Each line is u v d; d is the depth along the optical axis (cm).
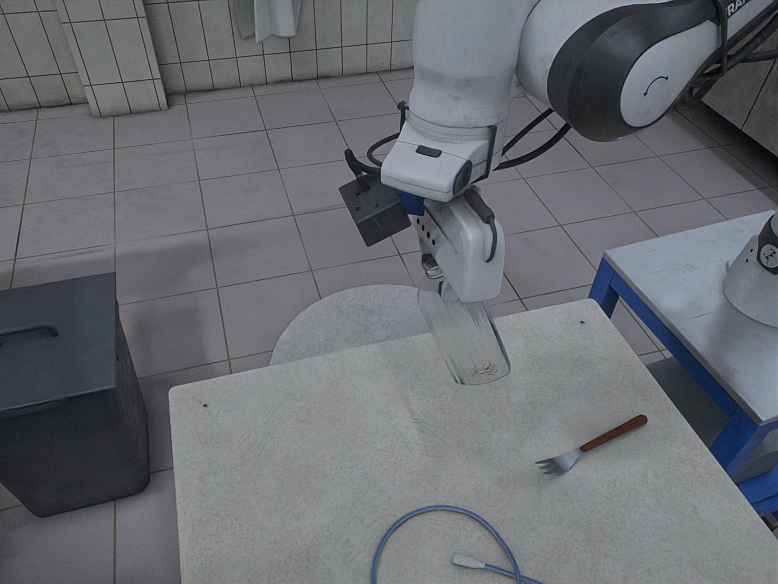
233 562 76.6
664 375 136.9
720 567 77.9
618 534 80.4
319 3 276.5
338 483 84.3
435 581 75.6
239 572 75.8
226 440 88.4
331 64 296.9
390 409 92.8
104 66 256.0
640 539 80.0
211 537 78.7
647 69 44.8
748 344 100.7
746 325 103.6
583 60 45.5
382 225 57.0
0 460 124.4
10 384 116.6
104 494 144.0
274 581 75.2
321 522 80.4
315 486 83.9
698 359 99.8
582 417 92.8
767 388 94.6
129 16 246.3
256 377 96.4
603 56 44.8
